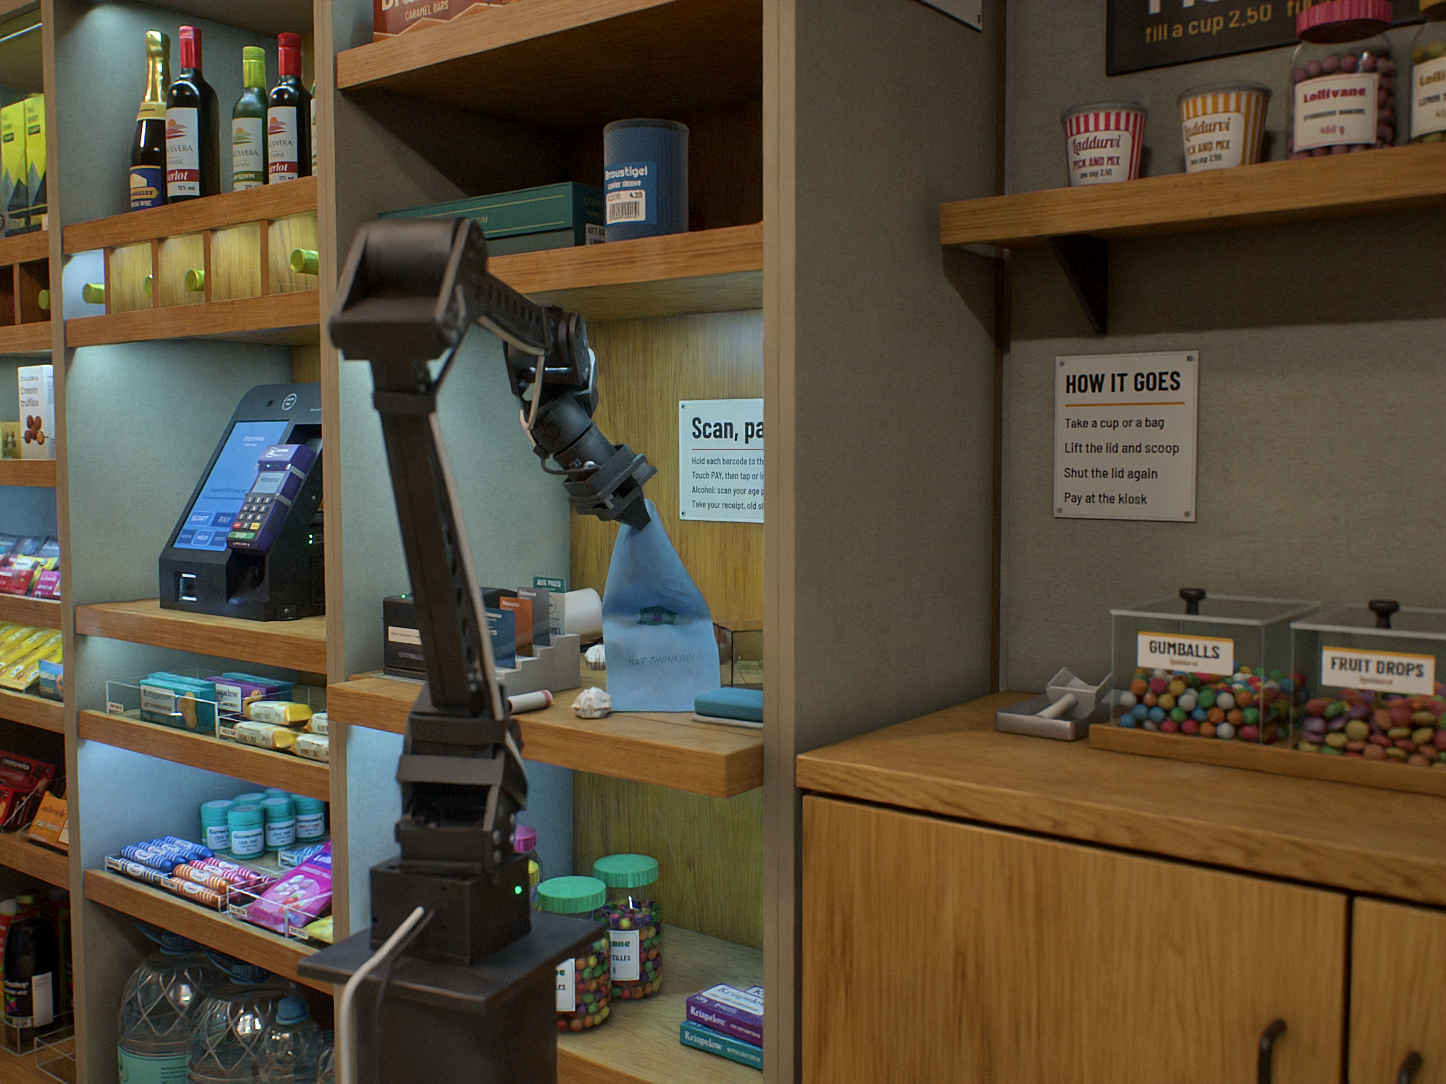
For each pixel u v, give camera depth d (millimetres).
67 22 2062
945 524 1488
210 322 1838
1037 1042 1117
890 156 1371
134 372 2166
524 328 1248
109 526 2143
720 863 1852
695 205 1820
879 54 1348
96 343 2024
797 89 1241
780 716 1284
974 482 1538
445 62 1531
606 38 1486
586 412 1481
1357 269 1325
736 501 1798
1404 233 1298
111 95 2120
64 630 2120
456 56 1515
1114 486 1482
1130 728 1256
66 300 2077
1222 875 1018
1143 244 1452
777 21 1245
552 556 1967
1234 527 1409
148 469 2191
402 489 999
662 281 1362
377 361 951
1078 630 1520
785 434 1264
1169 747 1228
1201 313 1419
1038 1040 1117
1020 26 1525
